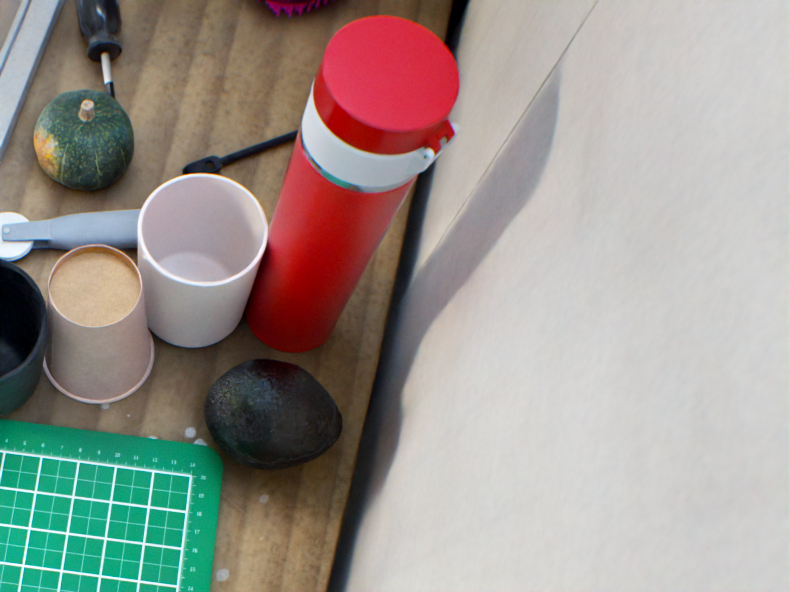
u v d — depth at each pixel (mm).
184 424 550
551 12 412
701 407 199
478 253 434
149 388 557
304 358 562
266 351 564
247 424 485
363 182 384
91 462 540
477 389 377
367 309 572
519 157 405
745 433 180
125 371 528
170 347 565
